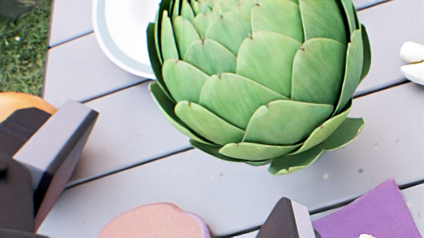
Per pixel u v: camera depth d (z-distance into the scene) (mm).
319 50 217
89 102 396
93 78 405
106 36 393
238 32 207
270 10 208
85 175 367
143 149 364
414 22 353
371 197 306
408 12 358
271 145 234
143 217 328
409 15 357
